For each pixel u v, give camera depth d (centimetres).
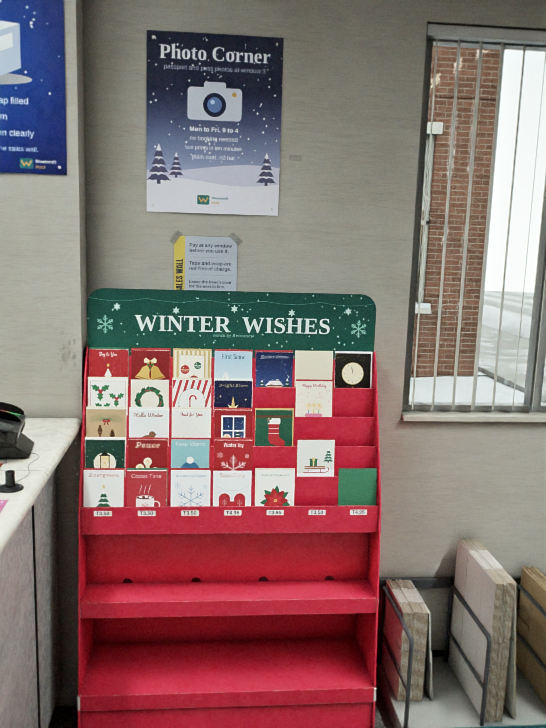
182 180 247.1
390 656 265.6
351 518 242.8
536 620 269.1
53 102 225.7
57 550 250.6
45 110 225.9
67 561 253.7
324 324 250.8
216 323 247.2
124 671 251.9
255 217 251.8
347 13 242.4
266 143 247.3
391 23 244.3
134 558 249.4
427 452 273.6
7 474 174.0
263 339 249.8
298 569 255.8
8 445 199.6
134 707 239.4
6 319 236.7
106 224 247.6
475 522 280.7
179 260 252.0
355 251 257.2
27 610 207.7
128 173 245.3
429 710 255.6
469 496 278.4
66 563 253.8
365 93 247.6
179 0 236.9
